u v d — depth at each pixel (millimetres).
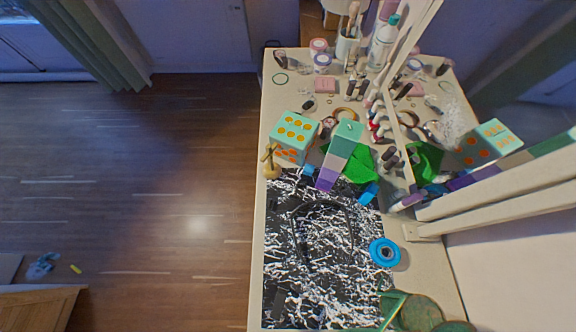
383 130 579
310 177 586
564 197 239
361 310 449
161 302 1102
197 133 1570
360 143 615
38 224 1289
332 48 826
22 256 1200
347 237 515
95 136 1570
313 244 509
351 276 478
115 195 1364
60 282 1149
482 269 418
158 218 1295
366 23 1009
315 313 448
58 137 1570
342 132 342
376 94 700
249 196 1350
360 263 489
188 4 1304
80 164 1468
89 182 1407
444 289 465
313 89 732
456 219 391
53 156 1499
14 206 1341
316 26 1137
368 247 504
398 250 479
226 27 1428
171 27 1430
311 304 455
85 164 1467
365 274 479
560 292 300
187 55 1619
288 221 533
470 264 445
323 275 479
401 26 706
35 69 1844
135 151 1508
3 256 1119
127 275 1160
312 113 686
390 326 436
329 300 458
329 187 530
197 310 1085
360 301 456
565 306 294
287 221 533
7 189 1392
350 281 473
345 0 821
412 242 509
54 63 1778
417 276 477
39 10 1147
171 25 1418
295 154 542
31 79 1791
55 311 965
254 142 1529
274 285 472
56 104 1713
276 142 499
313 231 522
